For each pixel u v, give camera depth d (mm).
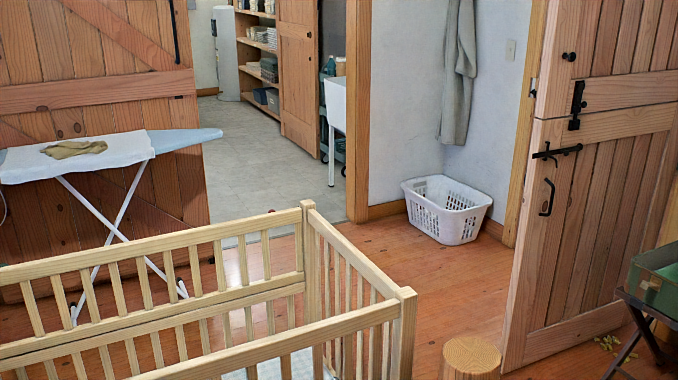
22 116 2337
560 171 1853
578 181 1915
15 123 2333
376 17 3036
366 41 3040
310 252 1669
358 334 1434
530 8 2718
